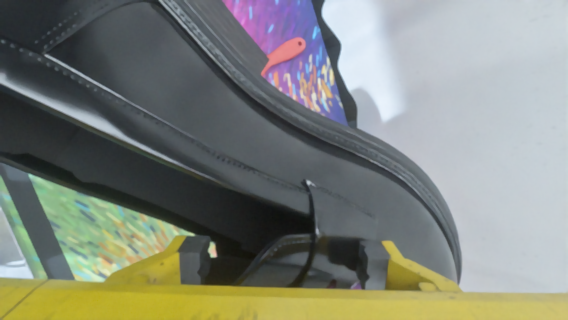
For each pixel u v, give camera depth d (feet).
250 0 1.718
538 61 0.951
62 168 0.388
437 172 1.448
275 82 1.779
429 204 0.581
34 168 0.360
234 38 0.458
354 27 1.732
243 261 0.562
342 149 0.539
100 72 0.290
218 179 0.333
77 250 1.458
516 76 1.021
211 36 0.417
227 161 0.350
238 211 0.626
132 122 0.295
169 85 0.339
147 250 1.565
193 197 0.544
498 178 1.166
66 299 0.248
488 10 0.998
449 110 1.288
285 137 0.457
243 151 0.375
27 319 0.225
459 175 1.336
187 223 0.505
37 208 1.399
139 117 0.301
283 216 0.726
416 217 0.529
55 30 0.273
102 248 1.495
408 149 1.574
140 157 0.490
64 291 0.257
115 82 0.297
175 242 0.407
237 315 0.238
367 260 0.389
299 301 0.256
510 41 0.992
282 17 1.784
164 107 0.325
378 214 0.477
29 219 1.389
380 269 0.389
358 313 0.244
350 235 0.419
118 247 1.519
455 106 1.258
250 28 1.722
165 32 0.363
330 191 0.422
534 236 1.142
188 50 0.386
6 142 0.346
